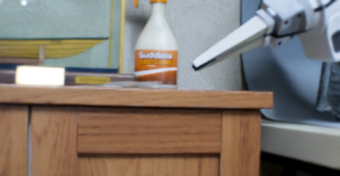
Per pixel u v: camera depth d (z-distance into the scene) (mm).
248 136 676
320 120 988
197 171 664
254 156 678
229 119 668
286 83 1115
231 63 1147
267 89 1090
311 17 684
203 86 1128
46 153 604
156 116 642
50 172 605
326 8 678
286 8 669
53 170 606
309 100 1094
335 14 693
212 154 670
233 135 670
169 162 654
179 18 1115
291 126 792
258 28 663
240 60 1153
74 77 747
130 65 1084
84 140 617
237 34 659
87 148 618
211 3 1135
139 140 636
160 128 643
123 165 637
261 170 1164
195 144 655
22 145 596
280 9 667
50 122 606
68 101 600
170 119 647
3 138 590
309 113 1042
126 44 1082
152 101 628
